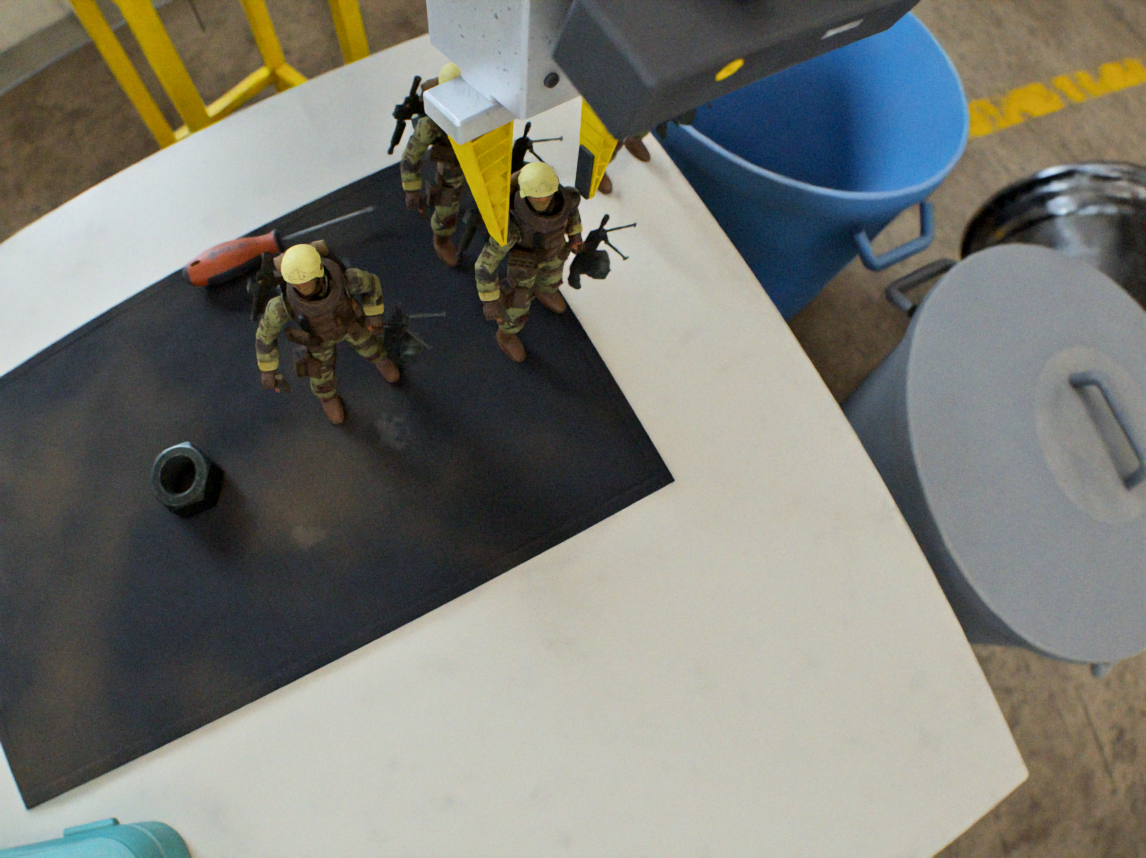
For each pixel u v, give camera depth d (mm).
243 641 412
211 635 413
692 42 138
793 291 976
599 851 390
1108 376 623
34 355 457
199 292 470
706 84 150
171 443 442
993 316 646
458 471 442
